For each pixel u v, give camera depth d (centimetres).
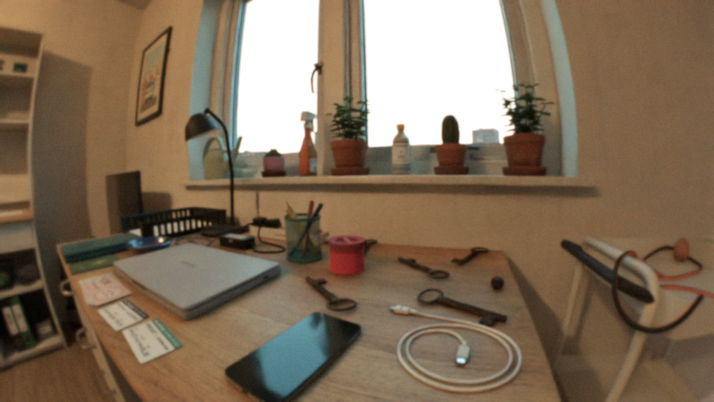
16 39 55.7
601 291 46.9
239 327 27.7
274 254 58.6
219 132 119.4
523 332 23.9
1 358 39.6
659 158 37.8
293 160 102.9
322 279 43.2
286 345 23.8
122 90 141.0
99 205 132.2
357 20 86.3
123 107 144.1
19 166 77.6
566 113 53.5
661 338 36.6
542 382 15.8
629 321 17.5
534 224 54.7
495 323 26.9
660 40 32.4
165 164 120.2
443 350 23.4
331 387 18.9
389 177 65.0
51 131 96.0
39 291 82.4
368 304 34.9
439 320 29.4
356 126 82.5
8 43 53.8
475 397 16.2
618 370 37.3
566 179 47.1
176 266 41.1
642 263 21.2
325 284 42.1
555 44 52.5
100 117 128.2
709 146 28.9
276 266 45.5
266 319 30.2
